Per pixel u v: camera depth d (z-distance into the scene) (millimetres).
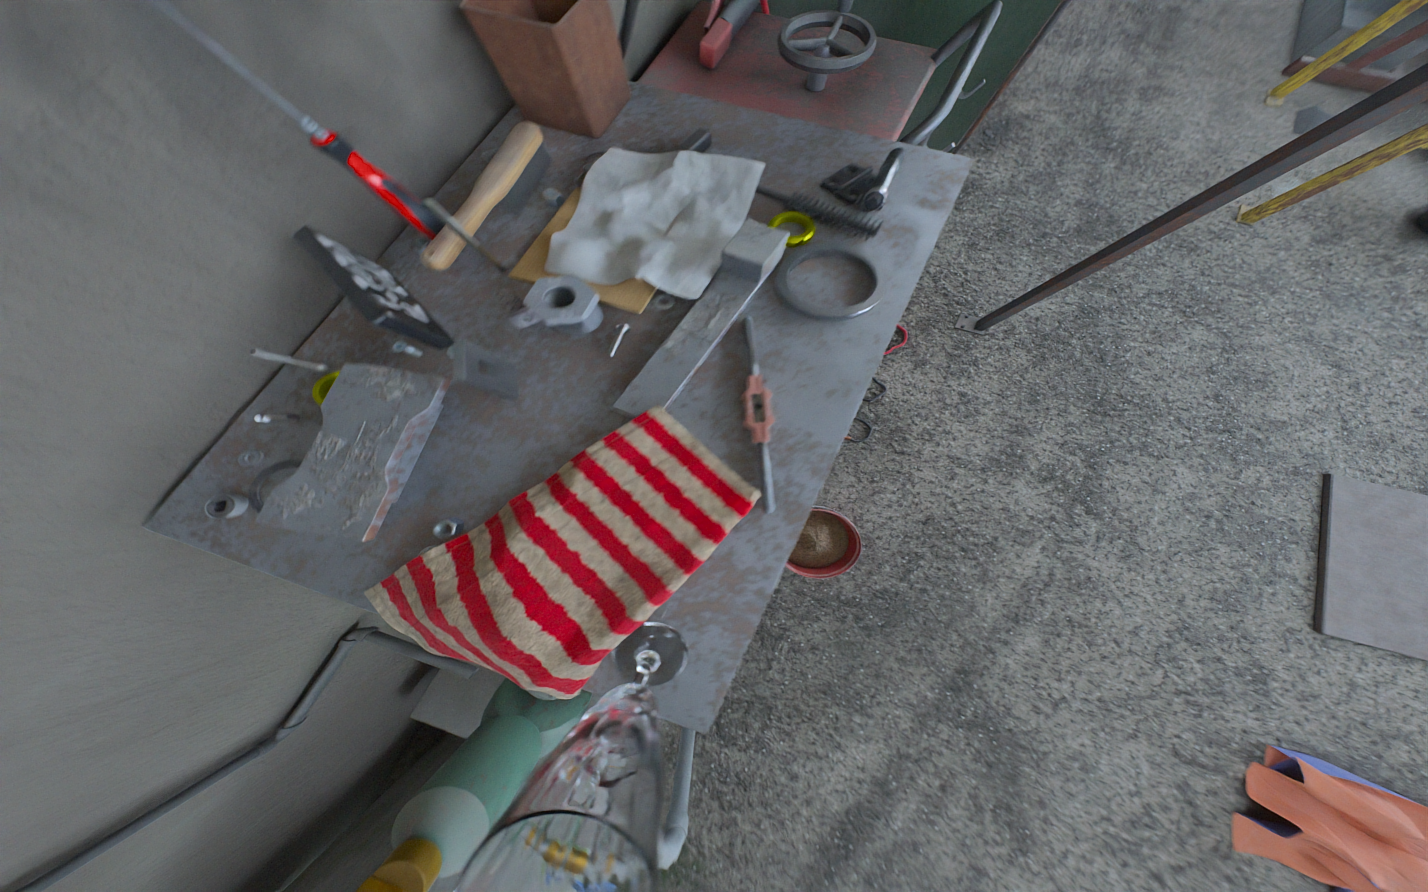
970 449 1068
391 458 234
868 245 313
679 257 298
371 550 255
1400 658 931
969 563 992
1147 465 1054
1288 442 1067
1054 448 1067
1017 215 1265
